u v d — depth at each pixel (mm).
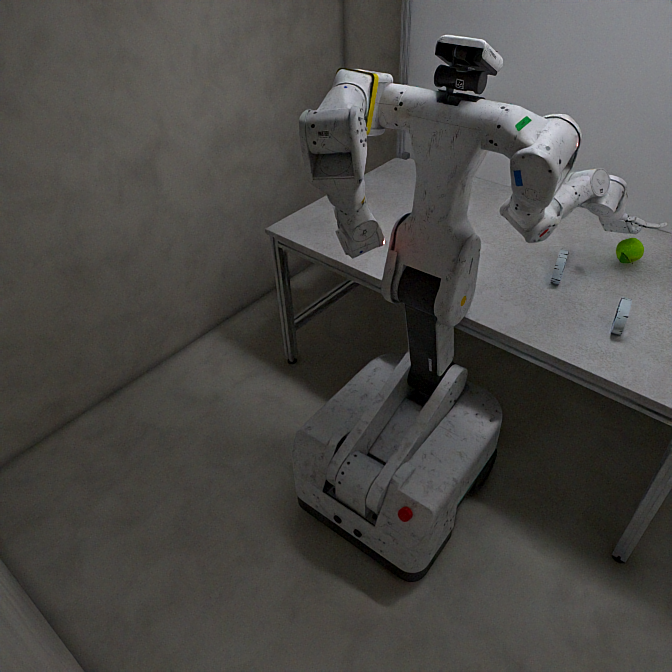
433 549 1661
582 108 1969
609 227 1715
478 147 1216
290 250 2090
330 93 1179
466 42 1156
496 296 1729
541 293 1733
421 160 1308
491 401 1825
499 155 2274
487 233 2027
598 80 1889
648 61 1766
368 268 1875
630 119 1885
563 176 1236
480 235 2018
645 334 1567
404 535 1579
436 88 2307
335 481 1670
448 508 1616
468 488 1735
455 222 1357
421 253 1425
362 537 1724
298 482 1812
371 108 1274
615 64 1831
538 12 1905
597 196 1550
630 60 1797
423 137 1279
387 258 1485
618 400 1457
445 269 1400
